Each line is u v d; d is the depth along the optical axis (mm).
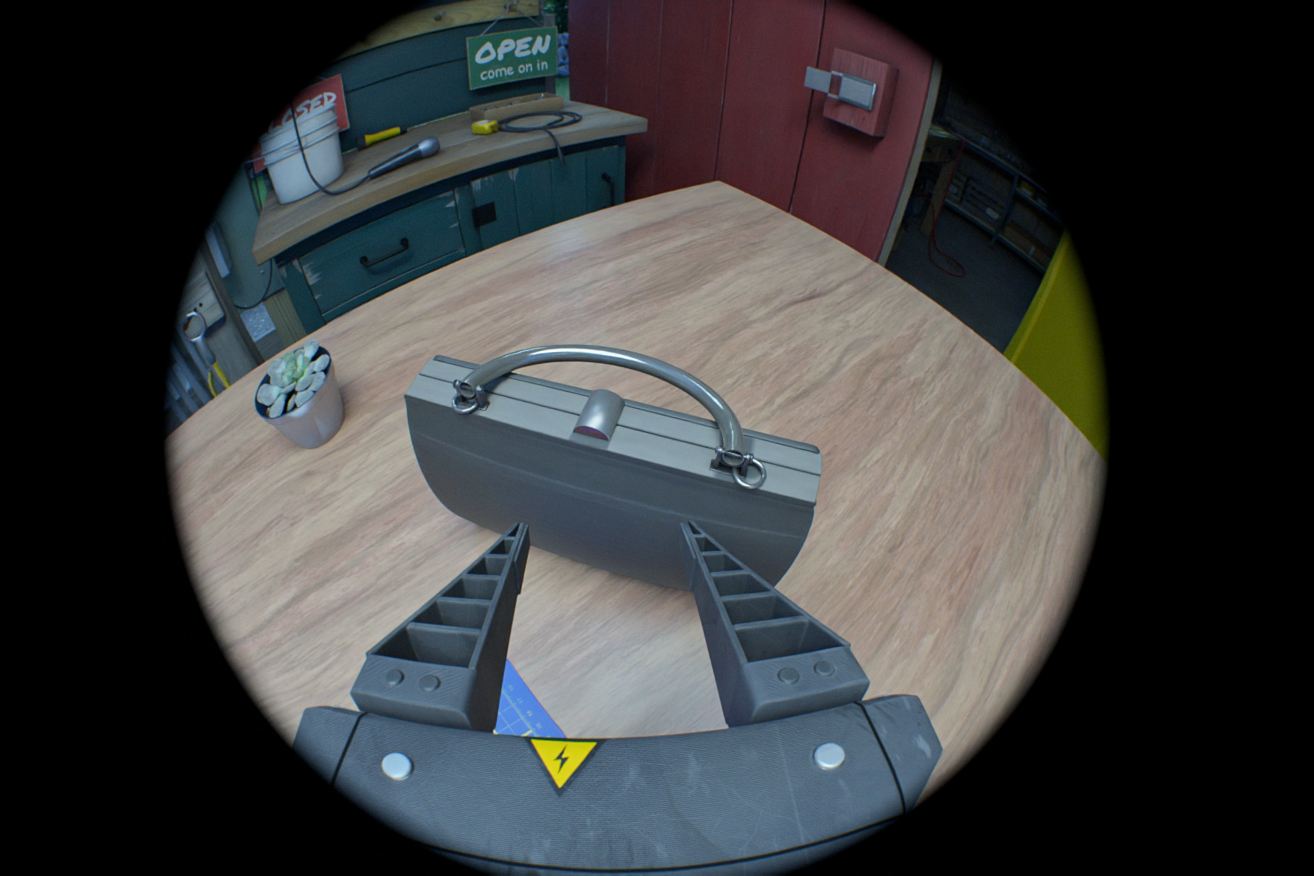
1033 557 288
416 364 414
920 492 337
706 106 951
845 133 719
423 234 863
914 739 56
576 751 61
